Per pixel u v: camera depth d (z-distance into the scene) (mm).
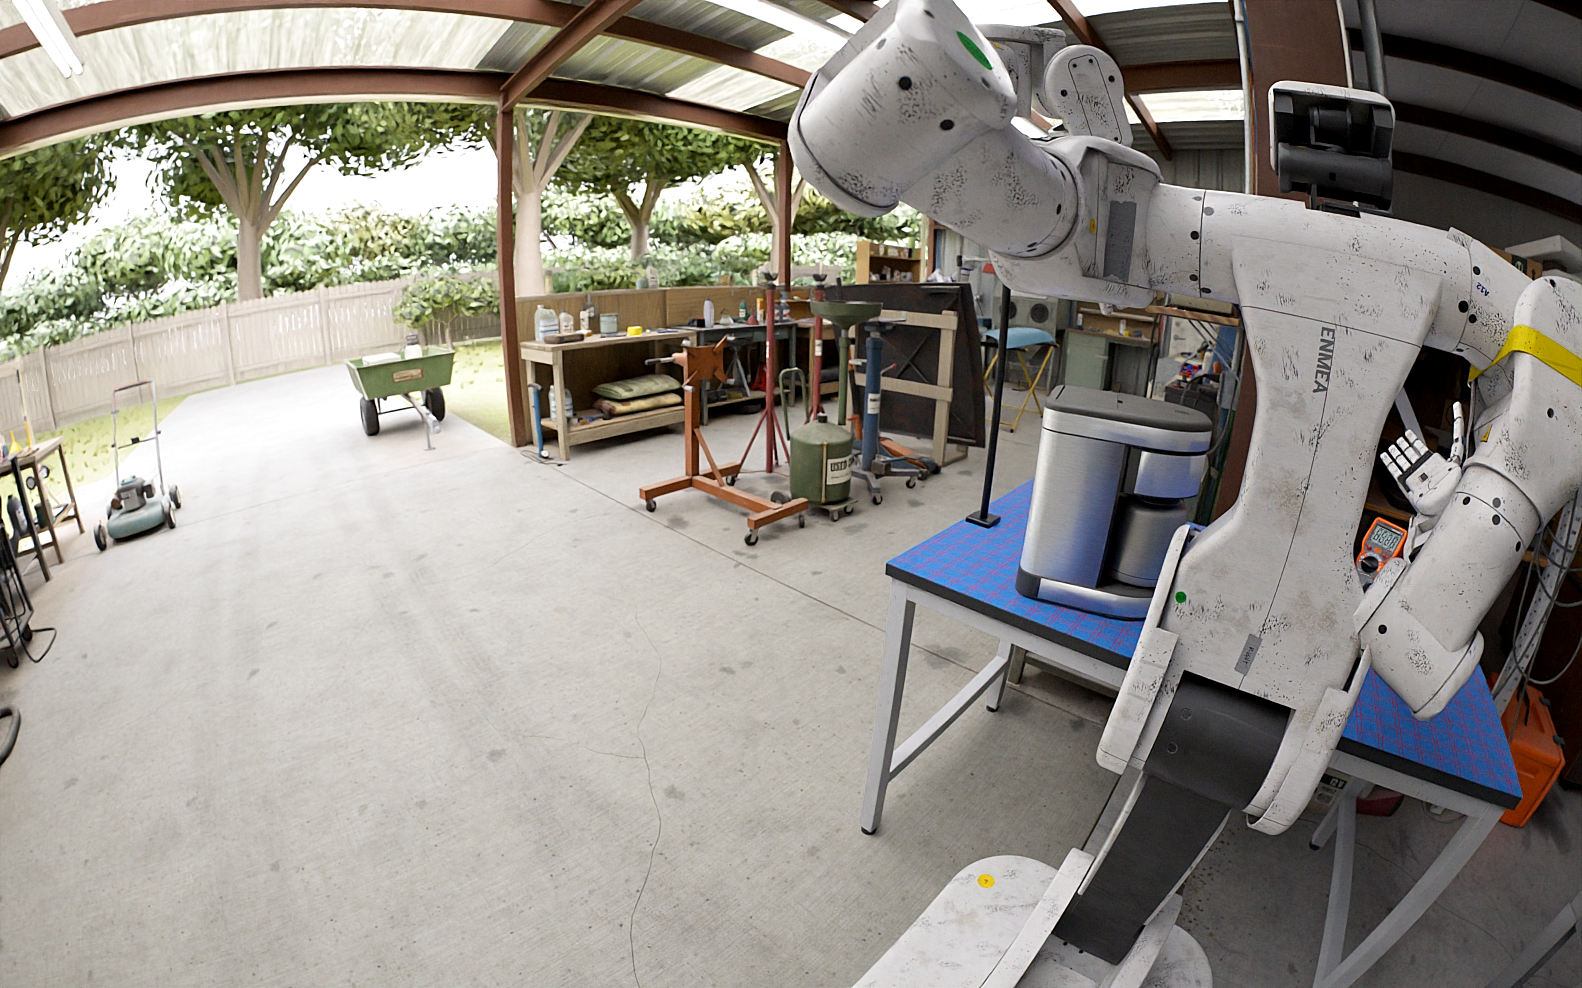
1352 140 317
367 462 4256
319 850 1086
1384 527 830
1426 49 1799
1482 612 228
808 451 3176
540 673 1950
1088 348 6742
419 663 1928
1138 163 398
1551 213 2142
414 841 1199
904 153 305
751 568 2768
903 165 314
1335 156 312
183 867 857
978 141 301
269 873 963
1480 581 229
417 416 5828
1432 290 258
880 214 360
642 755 1612
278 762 1330
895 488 3813
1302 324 347
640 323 5190
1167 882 491
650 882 1196
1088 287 418
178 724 1331
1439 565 265
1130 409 839
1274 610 383
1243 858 1068
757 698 1882
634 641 2173
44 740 956
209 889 838
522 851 1238
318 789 1280
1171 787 461
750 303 6007
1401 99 2639
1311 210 331
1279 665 379
